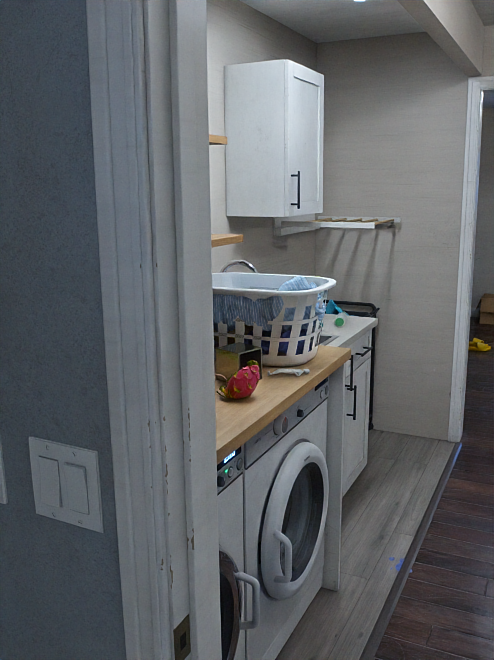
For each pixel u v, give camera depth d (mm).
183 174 708
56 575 879
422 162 3719
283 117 2787
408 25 3423
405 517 3068
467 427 4197
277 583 1932
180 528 792
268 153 2852
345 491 3097
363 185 3902
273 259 3547
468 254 3695
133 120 659
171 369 741
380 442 3975
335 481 2414
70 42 690
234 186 2959
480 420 4317
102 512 812
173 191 712
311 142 3070
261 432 1819
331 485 2425
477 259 7572
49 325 788
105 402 772
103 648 867
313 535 2255
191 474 784
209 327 814
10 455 870
